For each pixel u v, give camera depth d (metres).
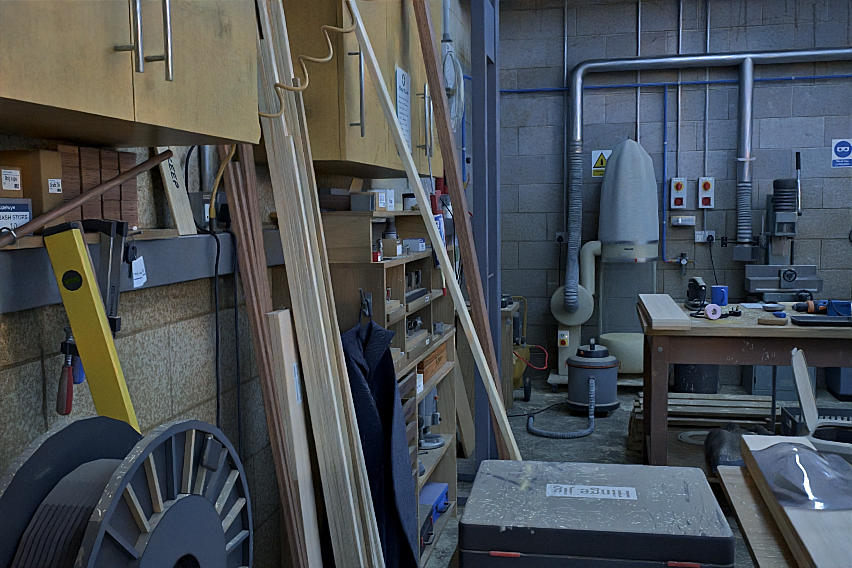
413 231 3.623
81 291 1.322
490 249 4.074
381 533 2.398
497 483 1.170
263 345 2.107
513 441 2.452
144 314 1.856
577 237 6.247
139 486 0.973
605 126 6.412
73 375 1.540
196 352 2.094
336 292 2.524
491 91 3.998
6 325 1.428
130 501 0.944
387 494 2.470
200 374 2.115
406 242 3.147
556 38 6.424
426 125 3.073
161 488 1.022
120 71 1.200
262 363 2.090
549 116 6.492
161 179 1.924
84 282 1.320
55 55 1.058
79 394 1.628
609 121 6.402
